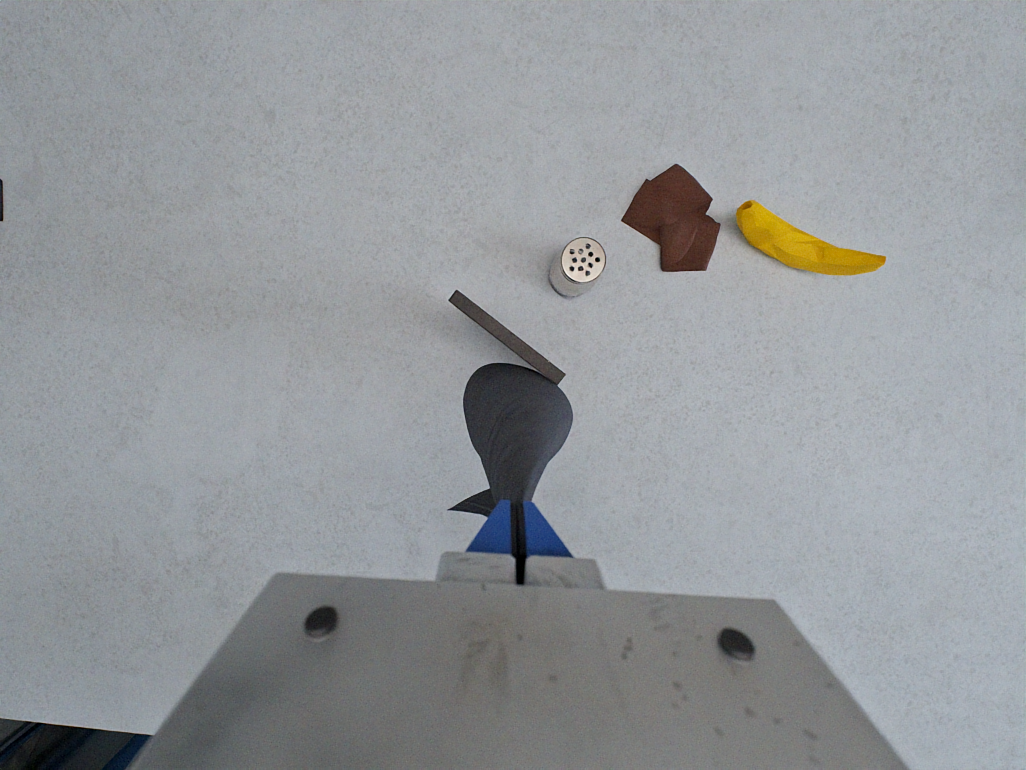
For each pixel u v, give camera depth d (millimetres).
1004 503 557
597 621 80
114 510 603
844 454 559
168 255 568
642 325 554
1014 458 552
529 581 99
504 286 556
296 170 552
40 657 627
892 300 540
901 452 556
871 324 543
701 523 574
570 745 59
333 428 581
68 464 599
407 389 572
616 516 577
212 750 56
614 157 537
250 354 576
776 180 532
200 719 60
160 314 575
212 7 538
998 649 575
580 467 573
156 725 630
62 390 590
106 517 604
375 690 65
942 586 570
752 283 544
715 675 70
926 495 560
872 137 524
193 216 562
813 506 567
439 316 562
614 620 80
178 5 539
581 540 582
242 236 562
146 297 574
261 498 593
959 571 567
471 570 100
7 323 584
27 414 595
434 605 82
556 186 542
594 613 82
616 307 553
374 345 569
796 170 530
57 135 559
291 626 76
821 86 521
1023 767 588
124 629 618
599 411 566
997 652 575
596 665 71
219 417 585
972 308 537
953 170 524
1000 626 572
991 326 538
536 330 559
